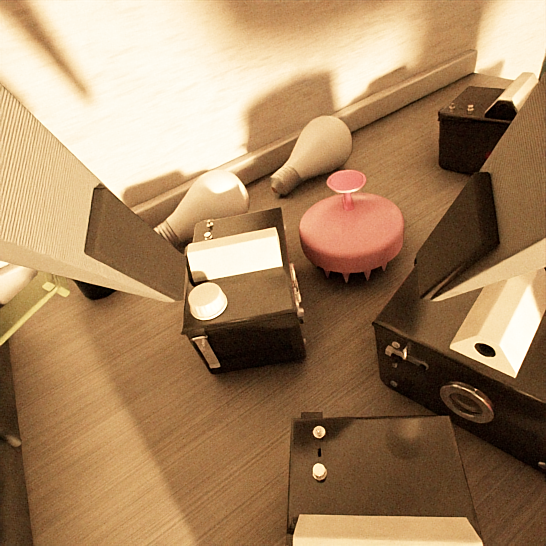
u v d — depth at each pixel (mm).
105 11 313
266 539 198
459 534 126
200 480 224
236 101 413
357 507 148
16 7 284
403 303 215
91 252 50
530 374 174
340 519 141
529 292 186
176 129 393
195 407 259
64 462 247
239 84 405
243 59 394
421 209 367
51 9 295
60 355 313
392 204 314
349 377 255
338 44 445
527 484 195
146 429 253
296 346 252
